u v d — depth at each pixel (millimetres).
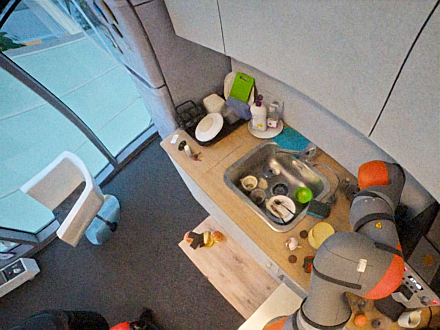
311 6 361
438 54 277
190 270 1912
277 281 1726
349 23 340
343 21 345
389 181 724
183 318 1766
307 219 1118
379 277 466
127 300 1782
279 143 1258
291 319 647
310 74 536
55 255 1880
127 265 1898
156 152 2333
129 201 2125
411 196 971
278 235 1088
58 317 1230
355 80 452
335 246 498
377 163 736
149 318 1669
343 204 1149
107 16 729
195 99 1258
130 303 1774
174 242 1993
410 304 851
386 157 939
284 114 1272
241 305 1826
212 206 1439
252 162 1291
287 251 1063
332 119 1028
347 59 418
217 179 1184
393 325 940
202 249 1979
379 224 568
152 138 2384
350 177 1204
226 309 1811
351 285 486
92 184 1420
